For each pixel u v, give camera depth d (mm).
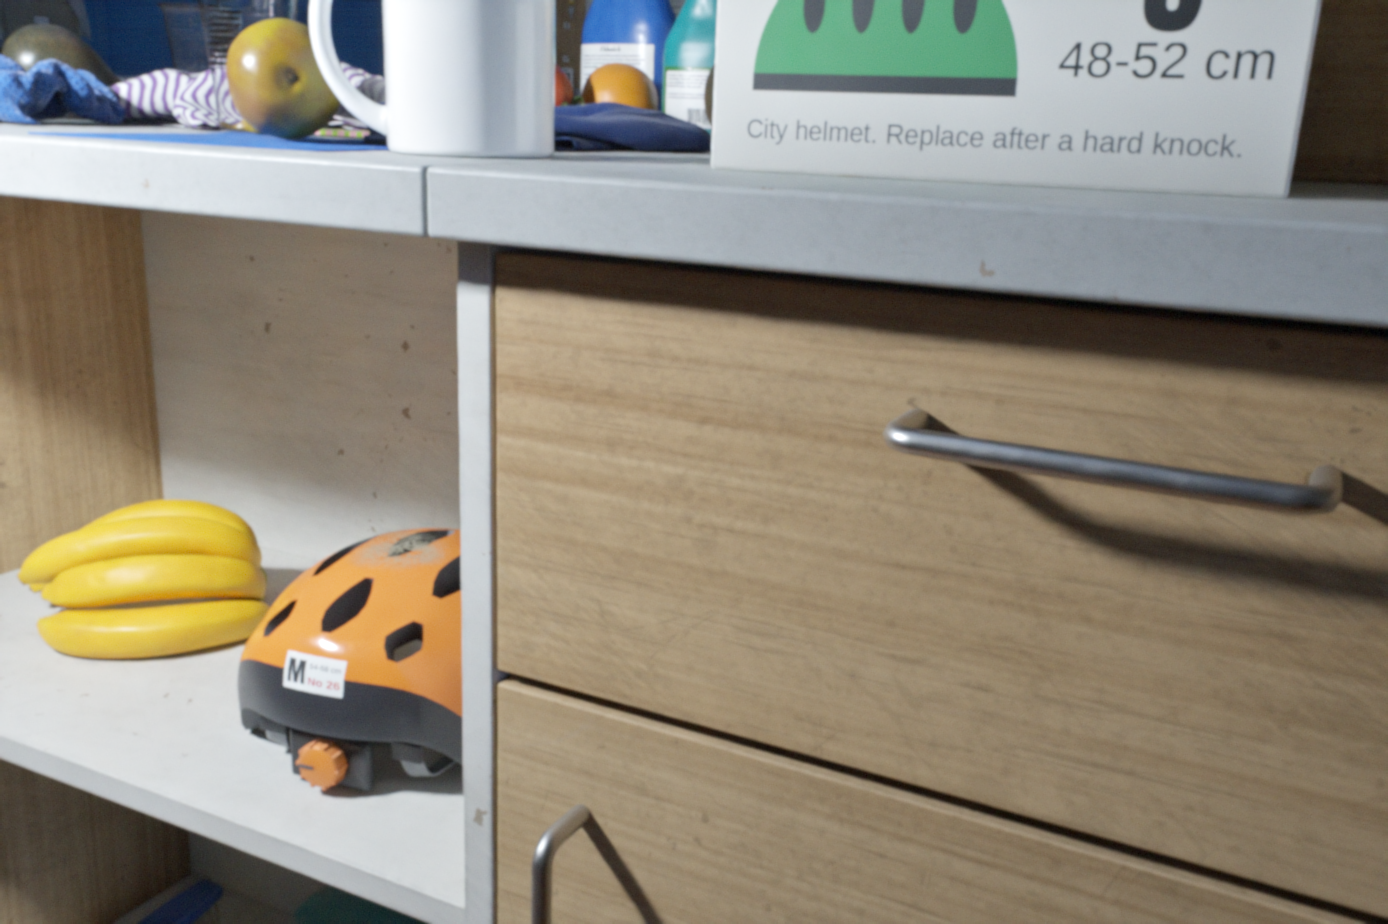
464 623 610
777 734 541
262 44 656
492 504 588
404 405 1062
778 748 557
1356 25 680
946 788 510
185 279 1148
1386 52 677
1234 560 439
